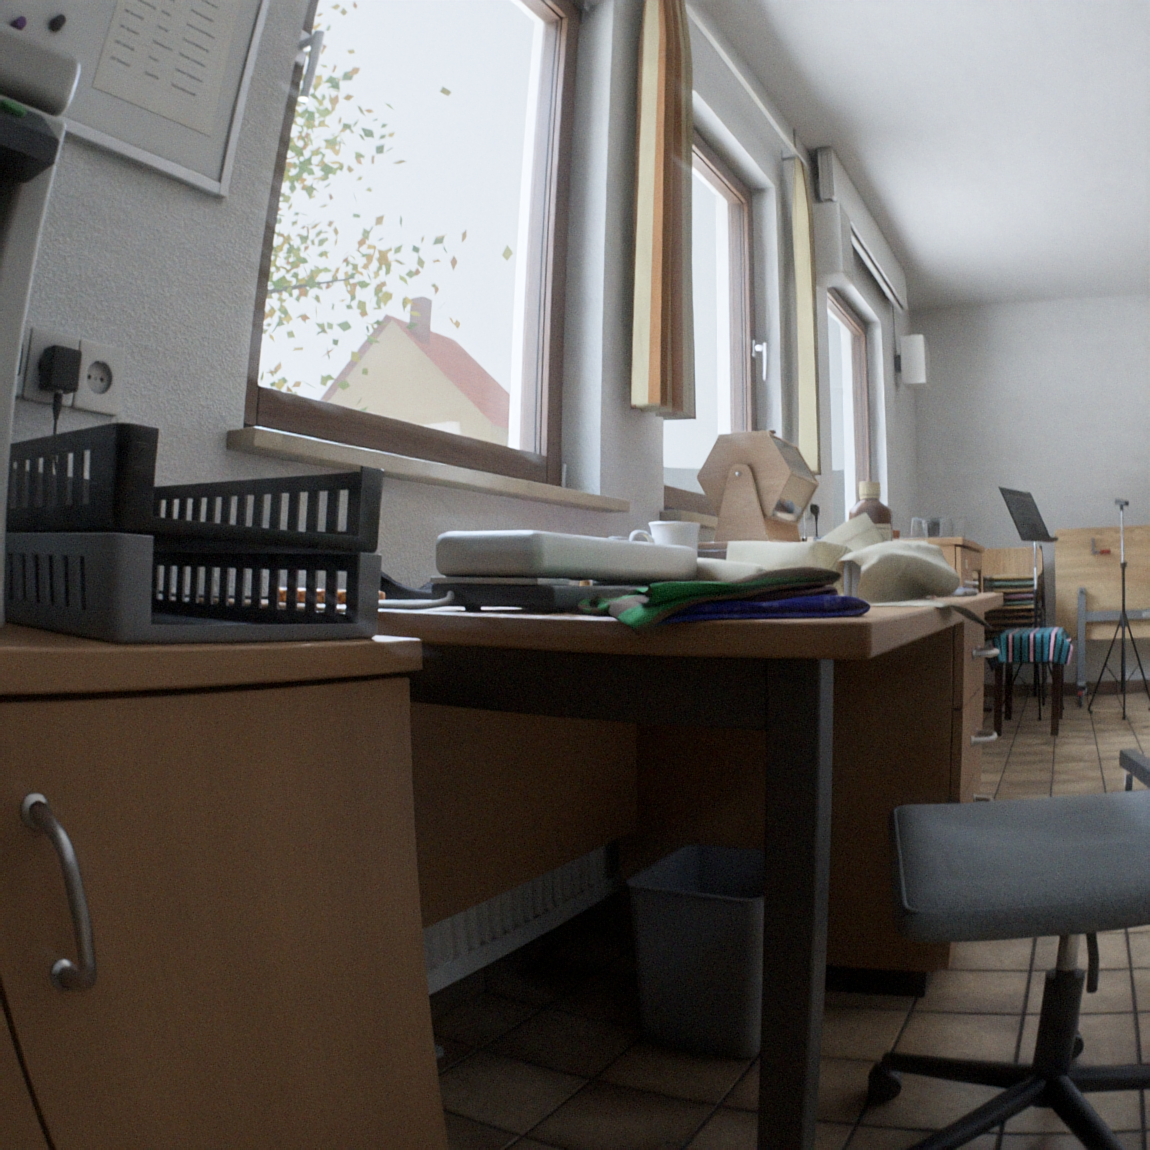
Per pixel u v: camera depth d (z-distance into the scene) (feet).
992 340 20.101
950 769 4.904
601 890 5.550
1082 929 2.450
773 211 11.250
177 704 1.587
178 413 3.348
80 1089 1.126
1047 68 10.136
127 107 2.955
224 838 1.646
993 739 5.330
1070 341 19.400
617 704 2.282
